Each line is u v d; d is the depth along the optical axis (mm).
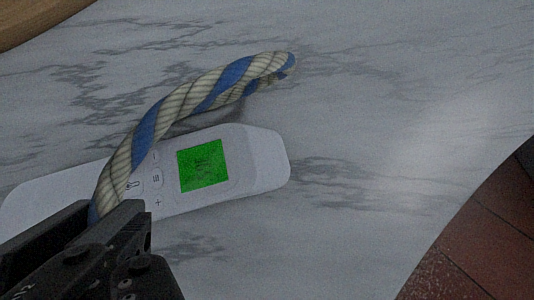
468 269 928
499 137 211
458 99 222
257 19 256
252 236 189
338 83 230
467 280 918
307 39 246
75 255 75
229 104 225
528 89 224
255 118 220
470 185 199
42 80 237
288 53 148
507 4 252
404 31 247
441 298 901
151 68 239
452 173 202
